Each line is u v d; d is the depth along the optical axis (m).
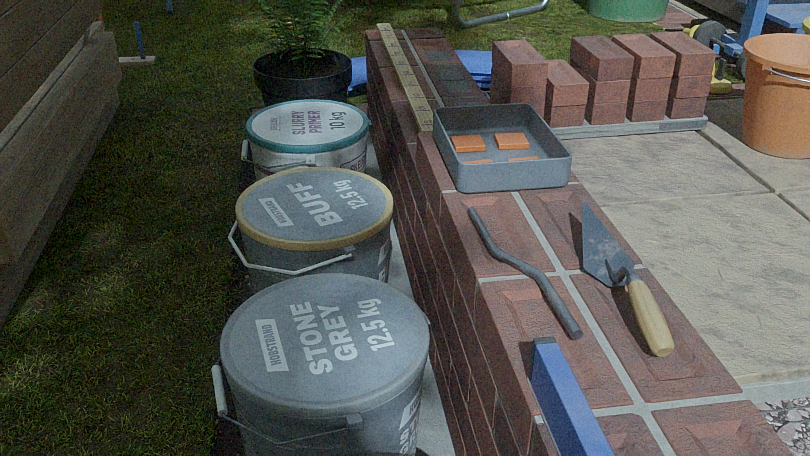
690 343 0.749
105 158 1.898
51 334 1.281
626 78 1.987
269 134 1.437
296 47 1.767
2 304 1.304
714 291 1.427
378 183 1.268
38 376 1.188
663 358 0.740
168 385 1.167
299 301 0.969
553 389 0.621
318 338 0.903
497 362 0.779
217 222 1.621
